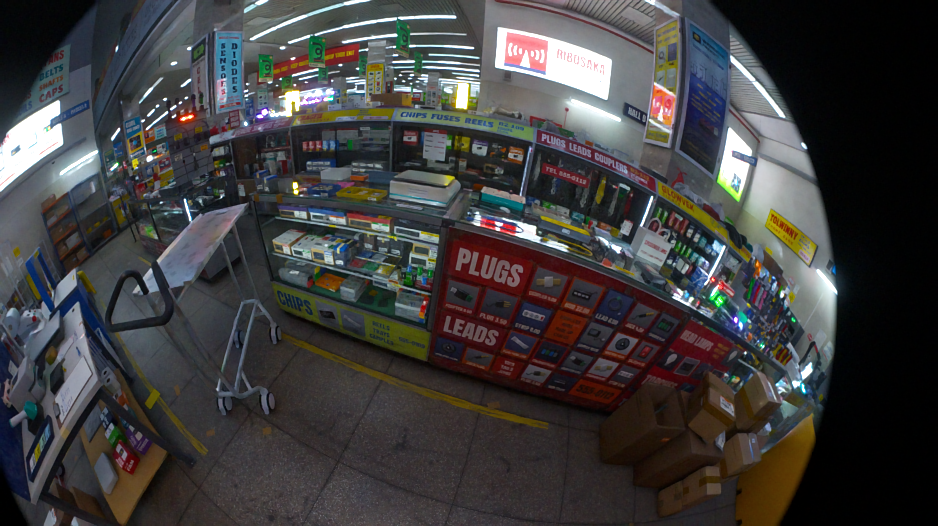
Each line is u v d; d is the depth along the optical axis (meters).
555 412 1.343
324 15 3.777
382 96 2.347
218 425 1.160
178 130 1.230
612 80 2.684
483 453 1.183
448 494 1.024
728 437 0.506
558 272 0.897
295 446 1.159
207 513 0.764
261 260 2.440
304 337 1.721
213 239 0.909
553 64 3.091
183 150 1.379
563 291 0.933
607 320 0.912
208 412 1.205
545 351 1.154
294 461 1.096
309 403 1.359
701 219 1.217
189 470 0.908
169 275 0.712
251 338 1.675
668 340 0.798
